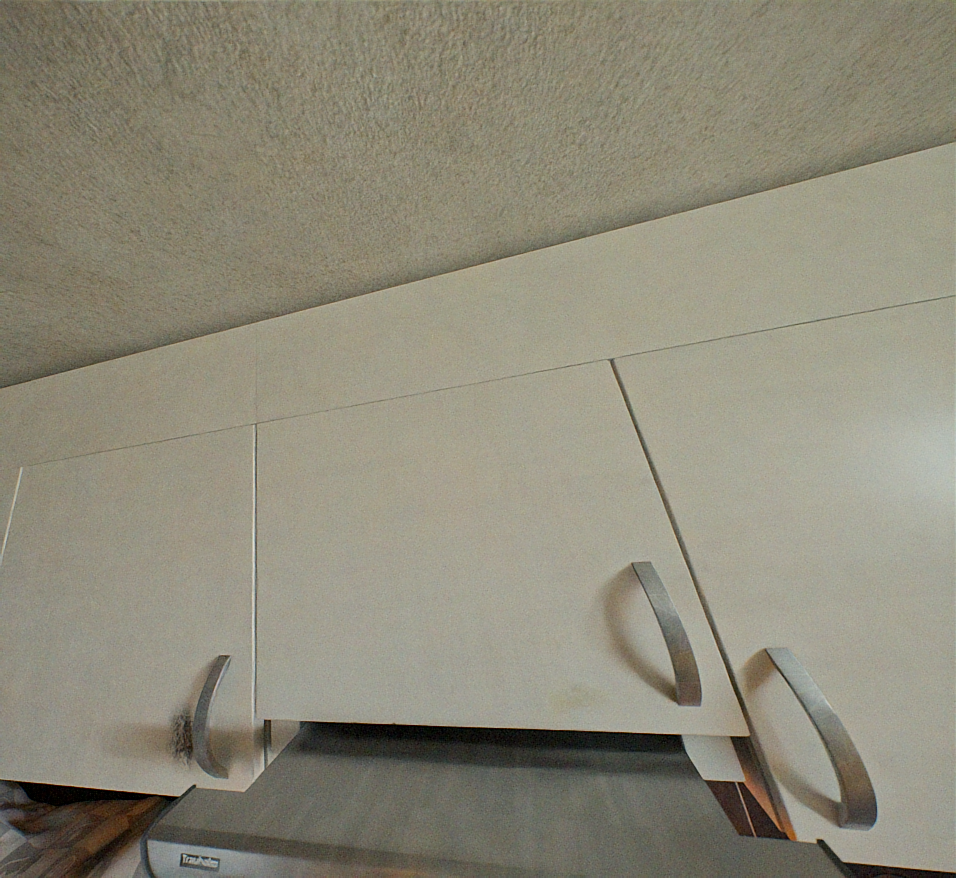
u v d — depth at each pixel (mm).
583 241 451
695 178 381
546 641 337
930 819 248
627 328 405
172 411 554
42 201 323
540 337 429
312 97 266
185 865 249
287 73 250
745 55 271
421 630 369
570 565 350
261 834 249
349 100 271
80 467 569
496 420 412
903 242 357
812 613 294
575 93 284
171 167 306
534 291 449
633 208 413
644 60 267
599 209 409
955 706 260
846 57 280
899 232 360
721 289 390
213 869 244
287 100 266
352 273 472
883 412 320
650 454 360
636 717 304
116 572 492
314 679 382
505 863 211
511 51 252
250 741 381
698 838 213
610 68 269
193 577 457
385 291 512
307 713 374
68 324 513
